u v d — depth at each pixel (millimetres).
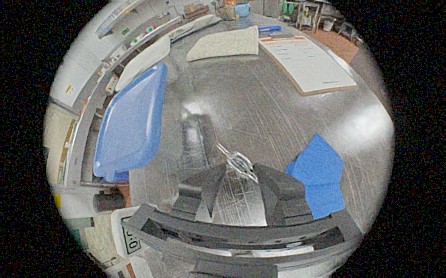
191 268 117
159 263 128
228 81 227
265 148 162
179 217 55
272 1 1211
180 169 187
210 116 207
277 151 155
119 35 1173
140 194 192
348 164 110
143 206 61
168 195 176
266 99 189
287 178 69
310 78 173
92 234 1205
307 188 122
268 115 178
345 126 128
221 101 212
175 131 218
